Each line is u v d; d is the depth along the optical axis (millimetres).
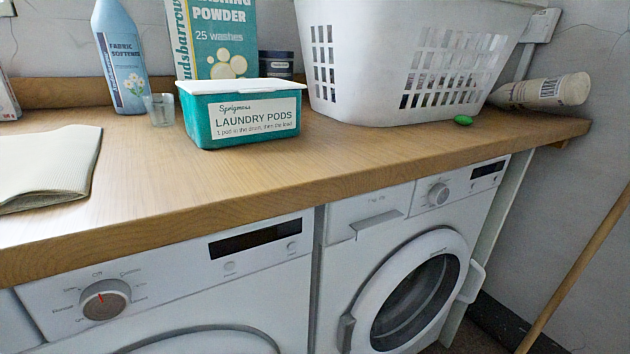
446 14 506
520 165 737
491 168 707
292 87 463
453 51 568
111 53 553
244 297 464
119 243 258
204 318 439
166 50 726
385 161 416
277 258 459
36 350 327
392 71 522
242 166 379
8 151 381
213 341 432
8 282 226
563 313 912
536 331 822
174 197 297
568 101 684
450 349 1089
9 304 289
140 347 411
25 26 585
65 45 627
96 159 383
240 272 431
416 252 627
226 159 400
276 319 531
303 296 543
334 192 372
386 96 551
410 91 570
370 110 570
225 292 438
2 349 303
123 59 564
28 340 314
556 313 930
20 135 449
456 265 786
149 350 389
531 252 961
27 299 296
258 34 822
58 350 340
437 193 591
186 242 364
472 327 1181
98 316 322
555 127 661
